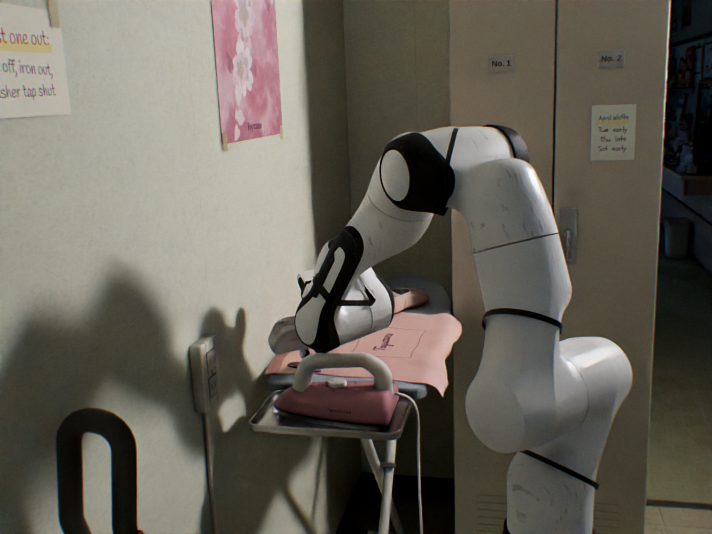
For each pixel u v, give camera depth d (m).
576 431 0.937
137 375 1.080
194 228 1.263
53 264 0.884
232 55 1.414
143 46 1.088
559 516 0.924
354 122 2.349
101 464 0.990
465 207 0.951
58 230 0.893
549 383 0.869
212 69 1.330
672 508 2.431
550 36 1.743
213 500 1.332
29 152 0.839
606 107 1.750
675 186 5.412
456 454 2.023
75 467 0.827
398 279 2.287
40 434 0.863
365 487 2.613
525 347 0.882
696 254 5.693
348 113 2.347
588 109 1.761
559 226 1.834
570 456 0.944
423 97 2.287
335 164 2.206
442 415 2.502
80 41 0.934
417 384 1.460
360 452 2.589
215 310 1.353
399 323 1.848
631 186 1.778
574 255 1.838
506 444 0.862
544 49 1.752
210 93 1.322
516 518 0.956
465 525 2.064
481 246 0.927
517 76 1.778
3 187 0.798
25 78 0.827
